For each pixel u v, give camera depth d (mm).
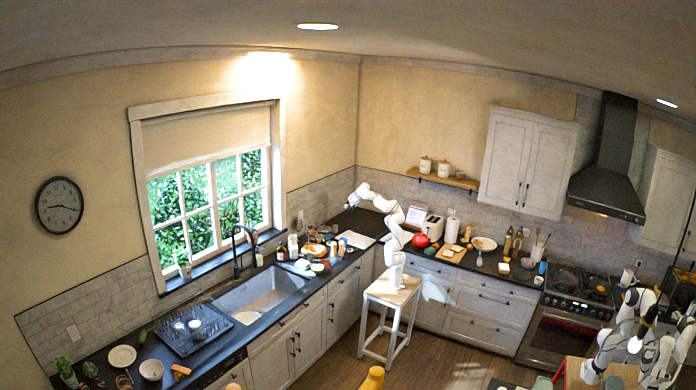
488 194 2847
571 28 565
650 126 2045
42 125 1185
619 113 2026
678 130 1849
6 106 969
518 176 2646
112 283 1719
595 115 2362
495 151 2708
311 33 1465
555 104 2566
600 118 2304
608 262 2587
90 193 1521
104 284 1669
